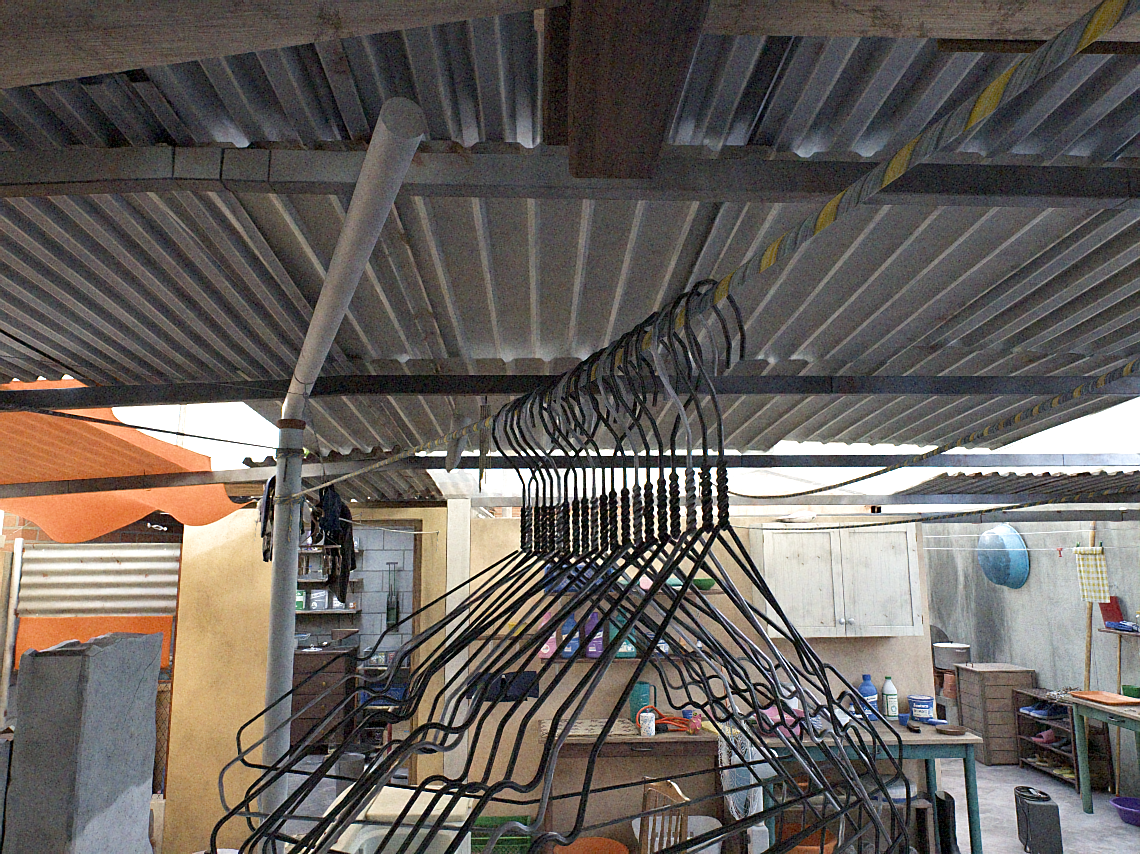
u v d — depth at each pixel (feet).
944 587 26.289
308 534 24.585
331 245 5.740
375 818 9.707
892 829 1.438
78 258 5.677
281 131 4.528
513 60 4.001
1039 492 16.625
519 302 6.856
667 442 12.137
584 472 1.497
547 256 5.981
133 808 5.861
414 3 1.972
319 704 22.669
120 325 6.787
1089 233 5.983
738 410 10.263
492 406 9.985
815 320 7.347
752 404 9.957
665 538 1.165
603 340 7.791
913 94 4.232
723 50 3.922
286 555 7.859
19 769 5.174
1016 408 10.655
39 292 6.076
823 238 5.716
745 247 5.804
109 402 7.947
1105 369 8.934
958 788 19.004
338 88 4.040
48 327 6.614
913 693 15.621
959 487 15.934
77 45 2.032
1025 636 21.913
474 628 1.476
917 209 5.331
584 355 8.352
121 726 5.696
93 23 1.958
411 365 8.279
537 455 1.650
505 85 4.087
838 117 4.437
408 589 24.670
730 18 2.781
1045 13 2.769
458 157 4.470
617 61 1.963
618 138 2.332
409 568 24.772
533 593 1.330
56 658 5.286
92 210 5.080
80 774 5.186
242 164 4.388
